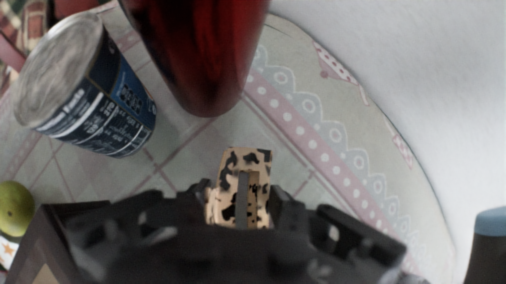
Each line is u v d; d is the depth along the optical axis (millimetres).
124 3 55
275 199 116
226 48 84
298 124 201
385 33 176
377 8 160
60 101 59
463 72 106
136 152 160
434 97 163
